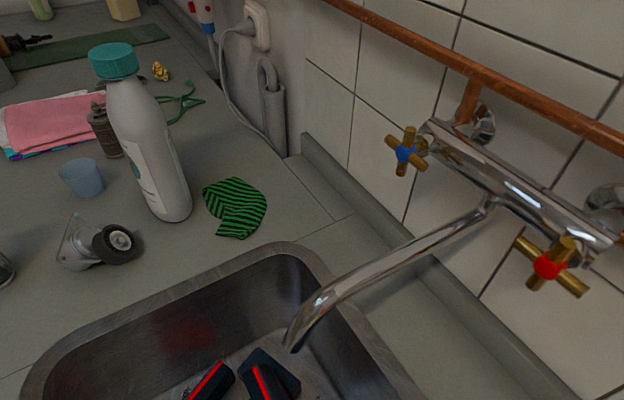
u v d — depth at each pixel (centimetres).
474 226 32.0
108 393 54.6
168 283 53.6
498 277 42.3
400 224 56.0
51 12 128.1
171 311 52.4
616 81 25.5
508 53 31.4
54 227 60.7
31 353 46.0
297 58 66.1
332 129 63.3
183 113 86.1
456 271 48.5
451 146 32.5
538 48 29.3
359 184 62.3
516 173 29.1
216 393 60.5
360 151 58.1
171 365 60.4
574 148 29.7
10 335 47.6
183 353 60.2
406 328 49.4
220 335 63.0
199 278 53.9
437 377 44.9
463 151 31.8
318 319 25.8
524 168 34.2
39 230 60.2
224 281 54.9
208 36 88.5
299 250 58.0
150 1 151.9
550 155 31.6
